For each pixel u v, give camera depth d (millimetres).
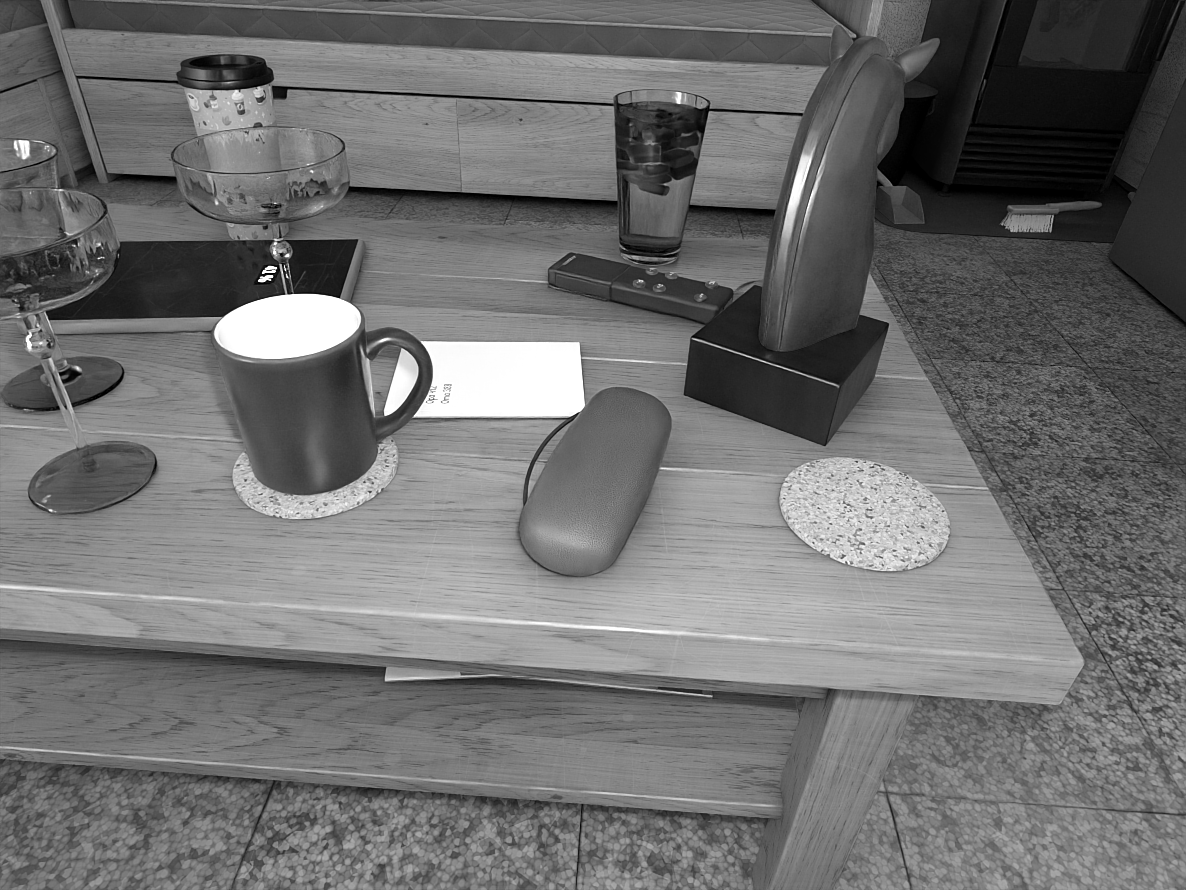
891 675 413
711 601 423
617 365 622
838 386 515
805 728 566
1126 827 767
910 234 2048
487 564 440
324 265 728
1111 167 2187
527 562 442
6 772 773
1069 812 778
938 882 719
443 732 657
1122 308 1728
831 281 528
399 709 673
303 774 628
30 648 711
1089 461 1259
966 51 2094
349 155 2066
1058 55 2232
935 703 876
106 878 696
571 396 570
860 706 499
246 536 451
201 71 694
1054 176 2218
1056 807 782
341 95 1981
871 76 480
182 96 2006
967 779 803
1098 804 786
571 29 1899
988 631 413
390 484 493
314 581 425
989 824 765
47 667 695
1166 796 795
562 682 700
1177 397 1429
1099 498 1183
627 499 440
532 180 2075
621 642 411
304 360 417
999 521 485
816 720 539
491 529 463
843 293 546
